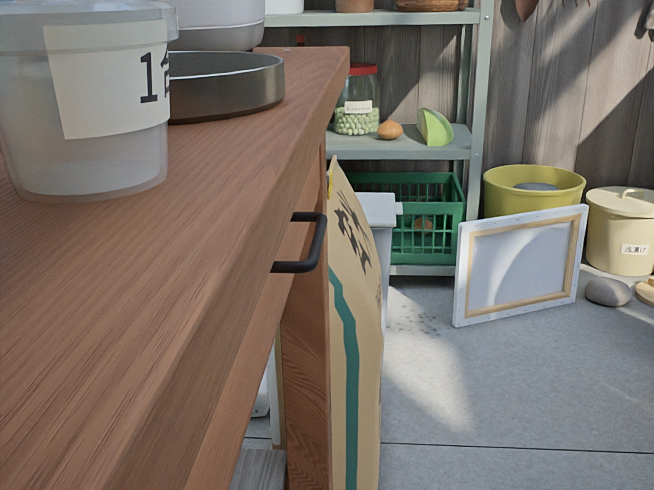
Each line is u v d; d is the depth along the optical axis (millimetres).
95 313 138
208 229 185
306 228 594
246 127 320
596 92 2037
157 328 131
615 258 1979
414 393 1439
